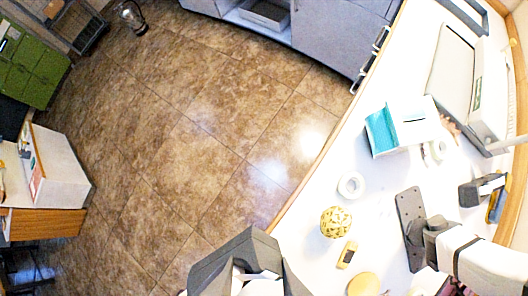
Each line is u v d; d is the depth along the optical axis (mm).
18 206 759
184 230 1334
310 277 363
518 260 61
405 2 453
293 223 392
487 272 90
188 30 1707
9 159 898
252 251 198
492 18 378
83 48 1858
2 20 656
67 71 2008
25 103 1547
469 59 348
